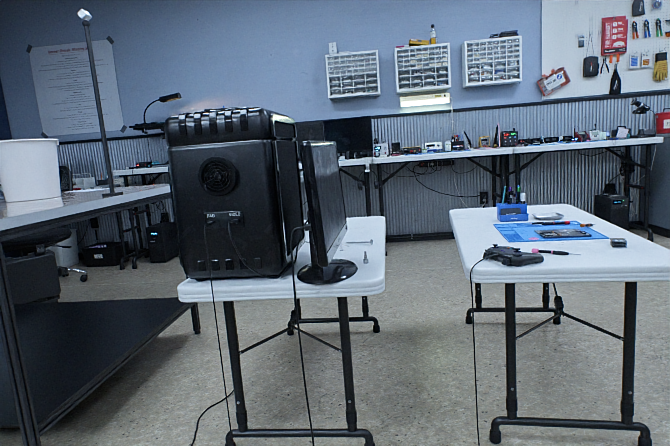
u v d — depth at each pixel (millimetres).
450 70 4402
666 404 1654
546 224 1865
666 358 1976
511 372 1464
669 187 3923
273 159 1346
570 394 1763
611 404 1680
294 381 2025
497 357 2101
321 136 4453
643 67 4212
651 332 2232
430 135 4505
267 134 1318
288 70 4541
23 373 1383
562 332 2308
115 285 3861
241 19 4499
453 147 4358
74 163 4887
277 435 1525
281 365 2186
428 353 2193
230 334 1478
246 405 1862
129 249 4996
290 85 4563
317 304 3003
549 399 1741
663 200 4018
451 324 2513
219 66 4595
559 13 4213
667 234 4023
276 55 4526
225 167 1335
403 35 4387
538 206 2382
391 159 3963
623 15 4168
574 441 1496
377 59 4284
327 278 1322
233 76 4599
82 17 1804
